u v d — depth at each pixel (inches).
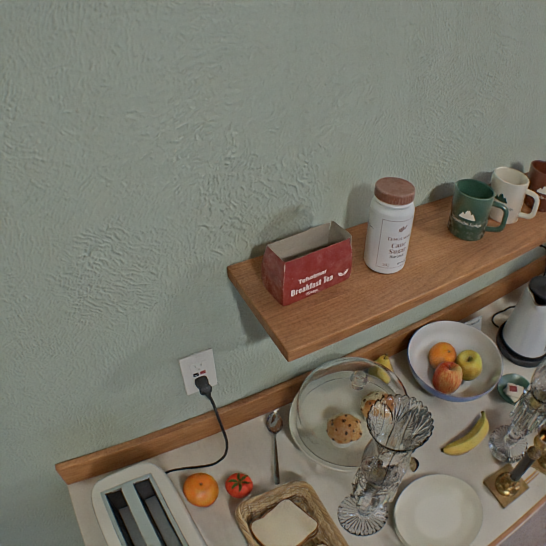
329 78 27.19
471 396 41.50
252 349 38.06
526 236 34.10
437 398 43.64
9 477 33.33
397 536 32.60
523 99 37.01
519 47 33.08
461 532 31.43
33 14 17.54
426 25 27.92
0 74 18.36
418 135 33.36
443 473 36.95
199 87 23.87
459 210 32.62
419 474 37.14
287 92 26.48
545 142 42.63
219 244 30.51
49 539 41.60
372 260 30.47
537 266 55.99
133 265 28.25
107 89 21.58
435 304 48.43
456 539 30.96
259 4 22.52
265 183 29.51
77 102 21.20
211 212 28.86
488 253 32.37
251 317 35.80
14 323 26.19
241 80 24.76
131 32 20.45
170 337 33.08
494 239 33.77
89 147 22.85
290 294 28.08
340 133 29.97
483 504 33.93
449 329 47.38
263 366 40.07
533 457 30.66
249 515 34.22
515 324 45.61
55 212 23.87
